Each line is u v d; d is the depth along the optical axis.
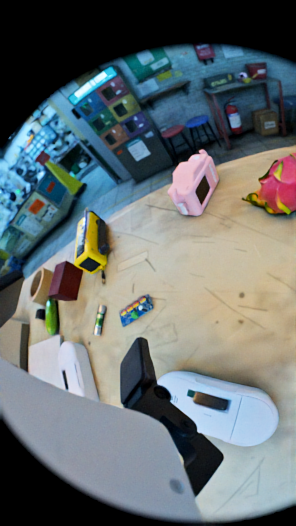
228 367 0.190
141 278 0.278
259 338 0.191
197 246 0.262
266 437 0.121
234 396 0.146
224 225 0.260
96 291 0.307
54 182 2.309
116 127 1.345
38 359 0.302
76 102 0.914
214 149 1.877
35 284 0.372
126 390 0.085
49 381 0.266
